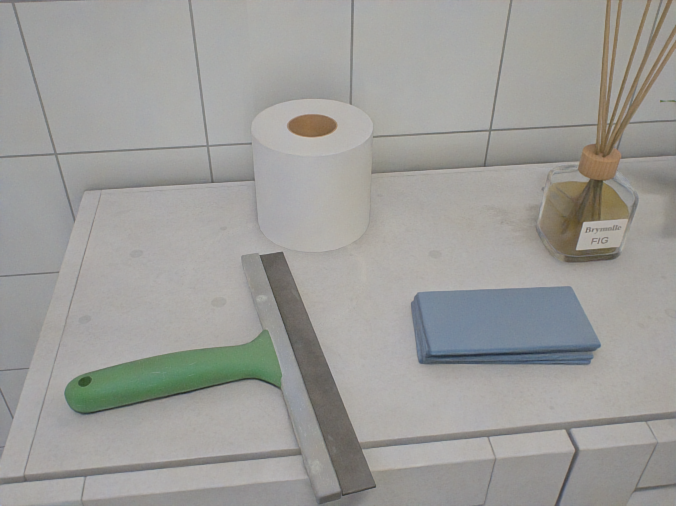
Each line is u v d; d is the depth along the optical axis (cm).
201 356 48.4
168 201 68.2
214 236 63.6
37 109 64.5
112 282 58.3
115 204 67.7
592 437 46.0
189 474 43.6
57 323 54.3
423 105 69.0
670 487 51.2
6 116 64.5
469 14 63.7
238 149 69.6
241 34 62.4
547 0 63.8
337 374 50.2
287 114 61.4
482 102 69.6
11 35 60.0
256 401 48.1
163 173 70.3
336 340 52.9
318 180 57.0
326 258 61.0
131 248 62.1
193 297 56.8
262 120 60.5
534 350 49.8
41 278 76.7
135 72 63.4
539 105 70.6
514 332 50.8
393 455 44.8
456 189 70.1
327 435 44.8
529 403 48.1
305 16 62.0
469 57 66.4
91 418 46.9
